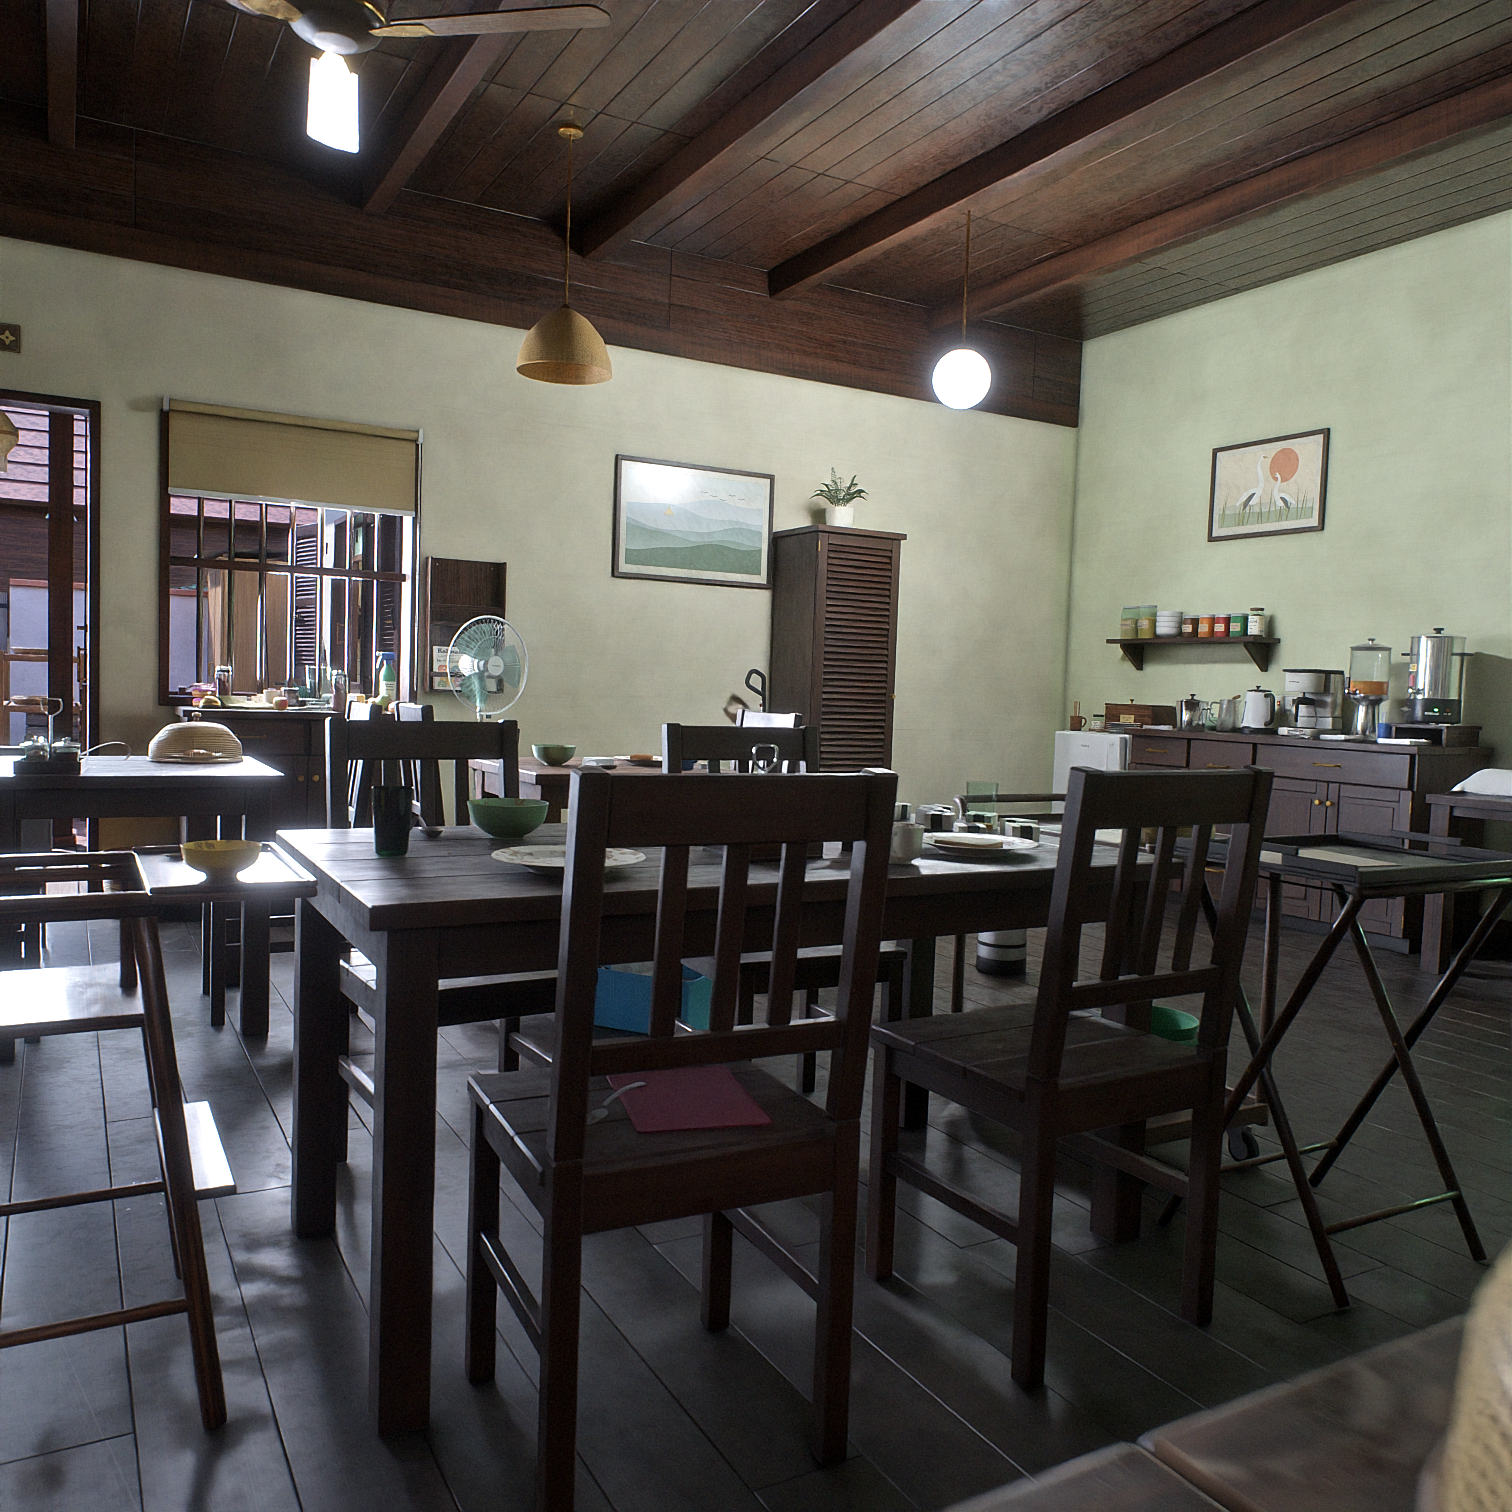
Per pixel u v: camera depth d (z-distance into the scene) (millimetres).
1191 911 1944
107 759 3767
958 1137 2888
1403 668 5745
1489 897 5397
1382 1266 2305
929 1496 1599
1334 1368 361
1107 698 7369
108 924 4877
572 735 6107
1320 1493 303
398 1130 1656
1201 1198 2042
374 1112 1698
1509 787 4764
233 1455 1631
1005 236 5850
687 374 6276
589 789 1377
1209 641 6459
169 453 5132
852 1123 1630
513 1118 1653
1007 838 2389
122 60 4444
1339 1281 2136
